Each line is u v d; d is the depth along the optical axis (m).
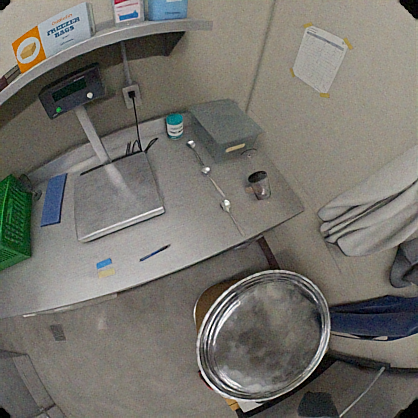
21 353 0.699
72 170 0.774
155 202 0.650
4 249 0.390
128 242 0.645
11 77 0.167
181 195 0.750
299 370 0.428
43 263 0.554
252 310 0.548
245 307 0.552
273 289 0.584
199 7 0.370
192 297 1.351
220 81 0.776
